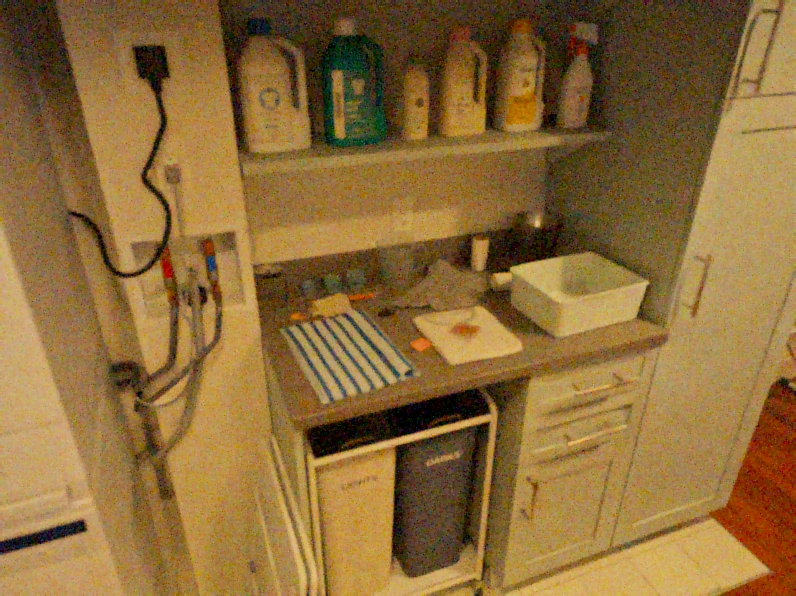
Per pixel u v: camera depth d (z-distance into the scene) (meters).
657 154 1.445
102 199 1.431
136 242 1.378
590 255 1.678
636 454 1.725
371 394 1.261
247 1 1.358
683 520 2.001
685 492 1.939
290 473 1.413
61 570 1.102
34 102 1.195
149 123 1.195
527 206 1.902
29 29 1.238
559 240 1.876
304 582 1.223
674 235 1.438
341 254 1.713
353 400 1.242
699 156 1.334
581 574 1.928
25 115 1.092
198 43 1.164
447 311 1.592
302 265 1.682
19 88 1.087
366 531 1.596
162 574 1.809
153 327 1.389
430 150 1.393
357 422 1.830
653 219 1.492
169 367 1.391
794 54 1.276
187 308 1.429
